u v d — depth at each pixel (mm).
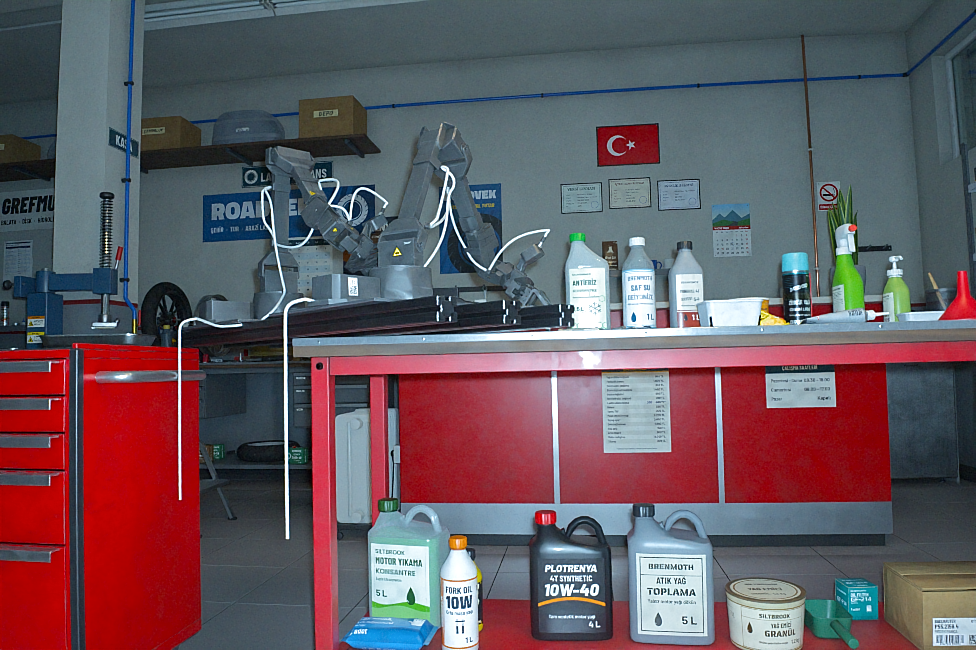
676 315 1727
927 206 4895
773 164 5181
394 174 5558
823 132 5145
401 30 5012
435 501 3220
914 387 4402
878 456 2979
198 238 5750
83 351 1371
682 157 5271
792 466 3024
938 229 4752
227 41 5089
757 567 2740
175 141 5420
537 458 3170
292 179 5666
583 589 1562
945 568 1550
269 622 2253
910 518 3468
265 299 1707
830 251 5094
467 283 5434
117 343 1610
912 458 4381
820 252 5103
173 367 1692
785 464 3029
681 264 1733
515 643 1557
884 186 5067
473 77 5518
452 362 1454
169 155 5469
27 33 4816
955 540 3011
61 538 1343
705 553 1521
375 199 5568
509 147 5449
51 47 5048
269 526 3670
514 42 5244
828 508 2993
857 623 1601
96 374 1412
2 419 1374
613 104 5361
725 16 4877
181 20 4620
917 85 4956
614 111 5357
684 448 3089
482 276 1689
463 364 1451
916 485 4357
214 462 5023
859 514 2975
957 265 4519
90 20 3643
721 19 4921
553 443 3163
